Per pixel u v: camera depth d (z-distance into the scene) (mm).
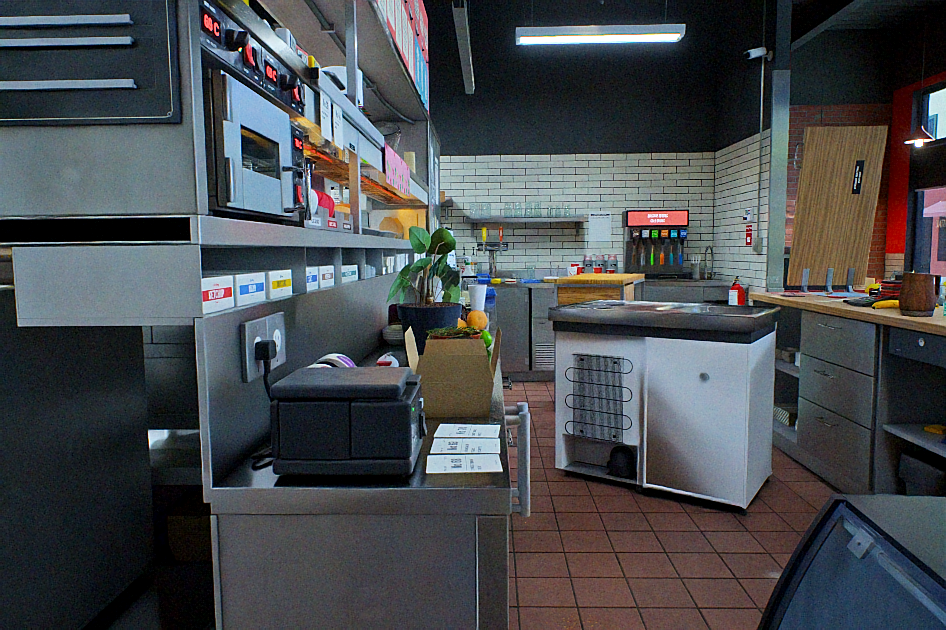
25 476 968
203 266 1235
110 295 789
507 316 5854
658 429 3097
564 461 3477
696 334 2958
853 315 2964
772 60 5039
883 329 2794
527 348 5876
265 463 898
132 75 757
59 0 751
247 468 878
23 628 962
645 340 3097
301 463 831
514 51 6306
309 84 1264
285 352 1100
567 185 6412
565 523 2868
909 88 7973
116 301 789
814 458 3394
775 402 4218
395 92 3031
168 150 770
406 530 810
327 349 1381
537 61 6308
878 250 8489
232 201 881
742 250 5671
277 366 1032
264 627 827
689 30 6241
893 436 2836
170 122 761
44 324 794
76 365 1089
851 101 8327
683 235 6089
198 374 795
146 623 1151
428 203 3733
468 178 6433
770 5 5068
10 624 936
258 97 1002
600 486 3311
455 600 816
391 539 811
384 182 2635
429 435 1026
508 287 5829
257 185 994
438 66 6340
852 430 3001
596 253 6466
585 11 6252
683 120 6321
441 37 6313
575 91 6325
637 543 2667
